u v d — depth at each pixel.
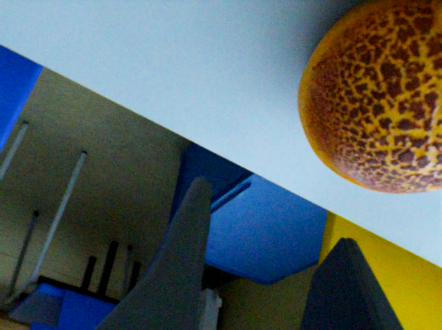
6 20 0.278
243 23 0.261
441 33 0.202
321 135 0.241
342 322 0.085
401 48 0.204
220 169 1.337
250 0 0.249
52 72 1.398
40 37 0.286
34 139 1.671
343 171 0.251
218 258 1.499
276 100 0.304
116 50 0.287
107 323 0.055
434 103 0.205
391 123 0.214
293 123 0.320
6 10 0.273
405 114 0.210
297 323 1.786
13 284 1.810
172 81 0.302
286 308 1.870
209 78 0.296
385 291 0.528
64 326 1.445
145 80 0.304
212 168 1.389
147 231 2.120
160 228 2.084
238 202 1.225
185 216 0.077
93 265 2.387
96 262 2.458
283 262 1.468
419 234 0.413
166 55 0.285
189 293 0.064
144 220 2.043
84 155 1.681
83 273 2.596
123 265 2.448
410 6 0.210
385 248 0.543
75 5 0.264
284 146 0.340
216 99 0.310
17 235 2.311
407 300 0.542
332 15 0.250
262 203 1.216
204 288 2.415
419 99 0.206
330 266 0.096
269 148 0.344
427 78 0.203
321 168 0.355
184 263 0.068
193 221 0.077
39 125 1.605
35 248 2.408
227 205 1.243
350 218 0.405
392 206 0.384
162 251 0.069
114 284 2.671
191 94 0.309
